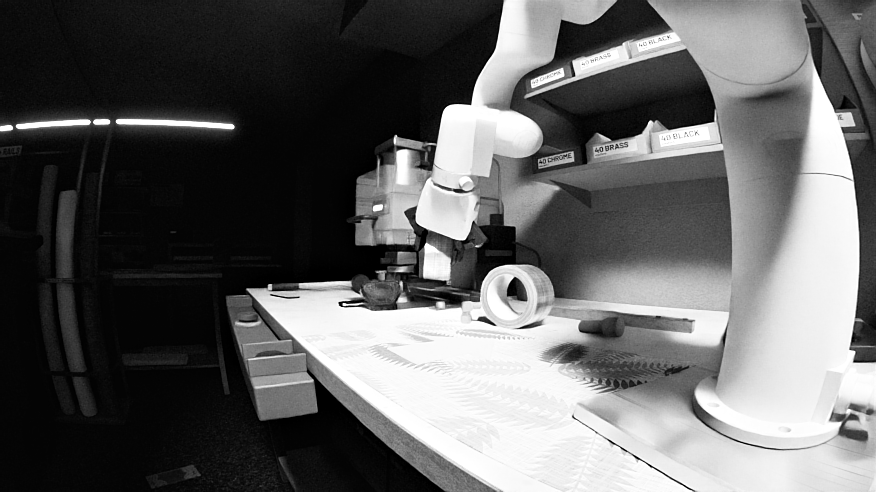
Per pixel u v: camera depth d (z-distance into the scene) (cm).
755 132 12.4
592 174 61.3
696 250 58.6
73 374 97.6
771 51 8.4
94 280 110.3
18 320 165.9
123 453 87.6
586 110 71.8
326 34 152.9
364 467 79.9
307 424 156.0
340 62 186.3
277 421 102.3
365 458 81.4
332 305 74.1
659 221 65.6
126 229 289.5
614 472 13.2
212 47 143.7
